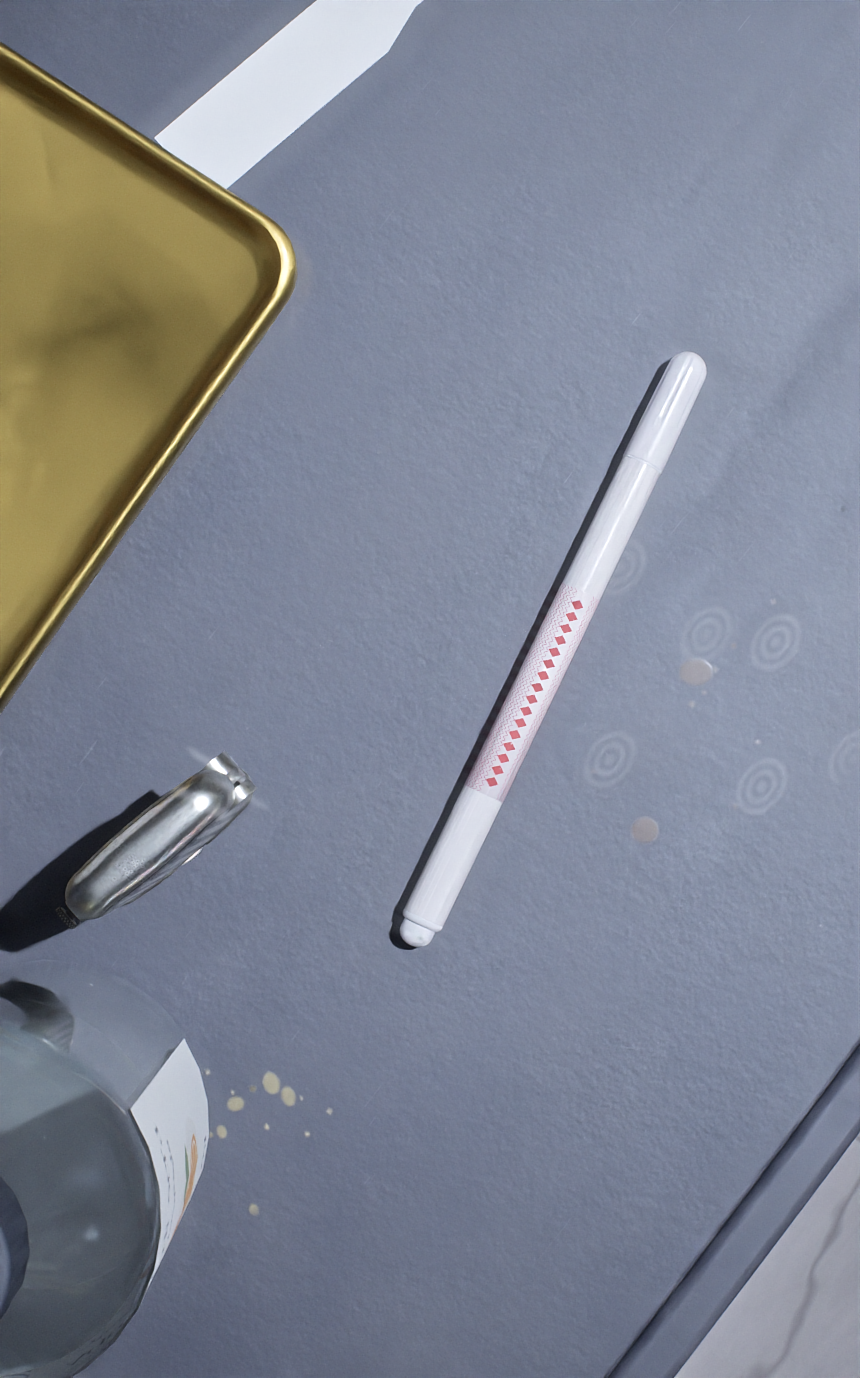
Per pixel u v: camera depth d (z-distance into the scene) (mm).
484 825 557
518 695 558
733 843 567
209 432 567
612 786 567
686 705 567
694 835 567
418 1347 563
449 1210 564
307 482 568
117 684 566
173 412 563
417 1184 564
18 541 562
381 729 566
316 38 570
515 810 566
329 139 570
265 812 565
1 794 565
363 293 569
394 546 567
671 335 570
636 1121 565
